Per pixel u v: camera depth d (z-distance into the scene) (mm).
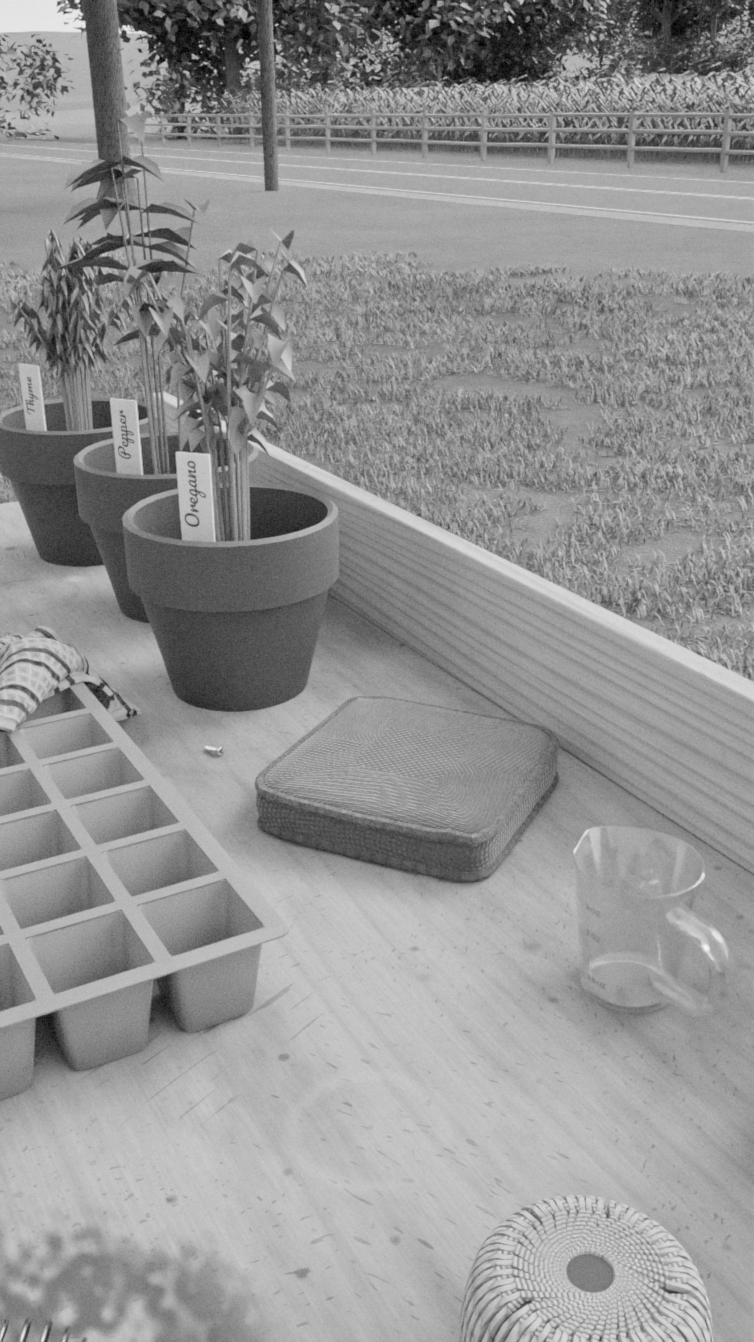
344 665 969
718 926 656
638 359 6947
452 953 637
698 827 732
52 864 624
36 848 673
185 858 656
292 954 638
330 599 1099
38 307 1148
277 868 710
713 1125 528
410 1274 462
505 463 4873
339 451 5064
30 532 1200
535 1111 537
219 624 851
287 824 731
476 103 39310
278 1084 553
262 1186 500
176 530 944
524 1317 364
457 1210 489
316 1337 439
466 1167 509
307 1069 561
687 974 620
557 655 821
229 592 833
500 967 627
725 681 694
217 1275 462
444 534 938
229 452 859
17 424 1205
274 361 800
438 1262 467
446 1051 571
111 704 838
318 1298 453
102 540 1026
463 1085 551
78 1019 543
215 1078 557
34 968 548
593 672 791
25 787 717
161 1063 566
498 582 865
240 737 859
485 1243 393
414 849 697
